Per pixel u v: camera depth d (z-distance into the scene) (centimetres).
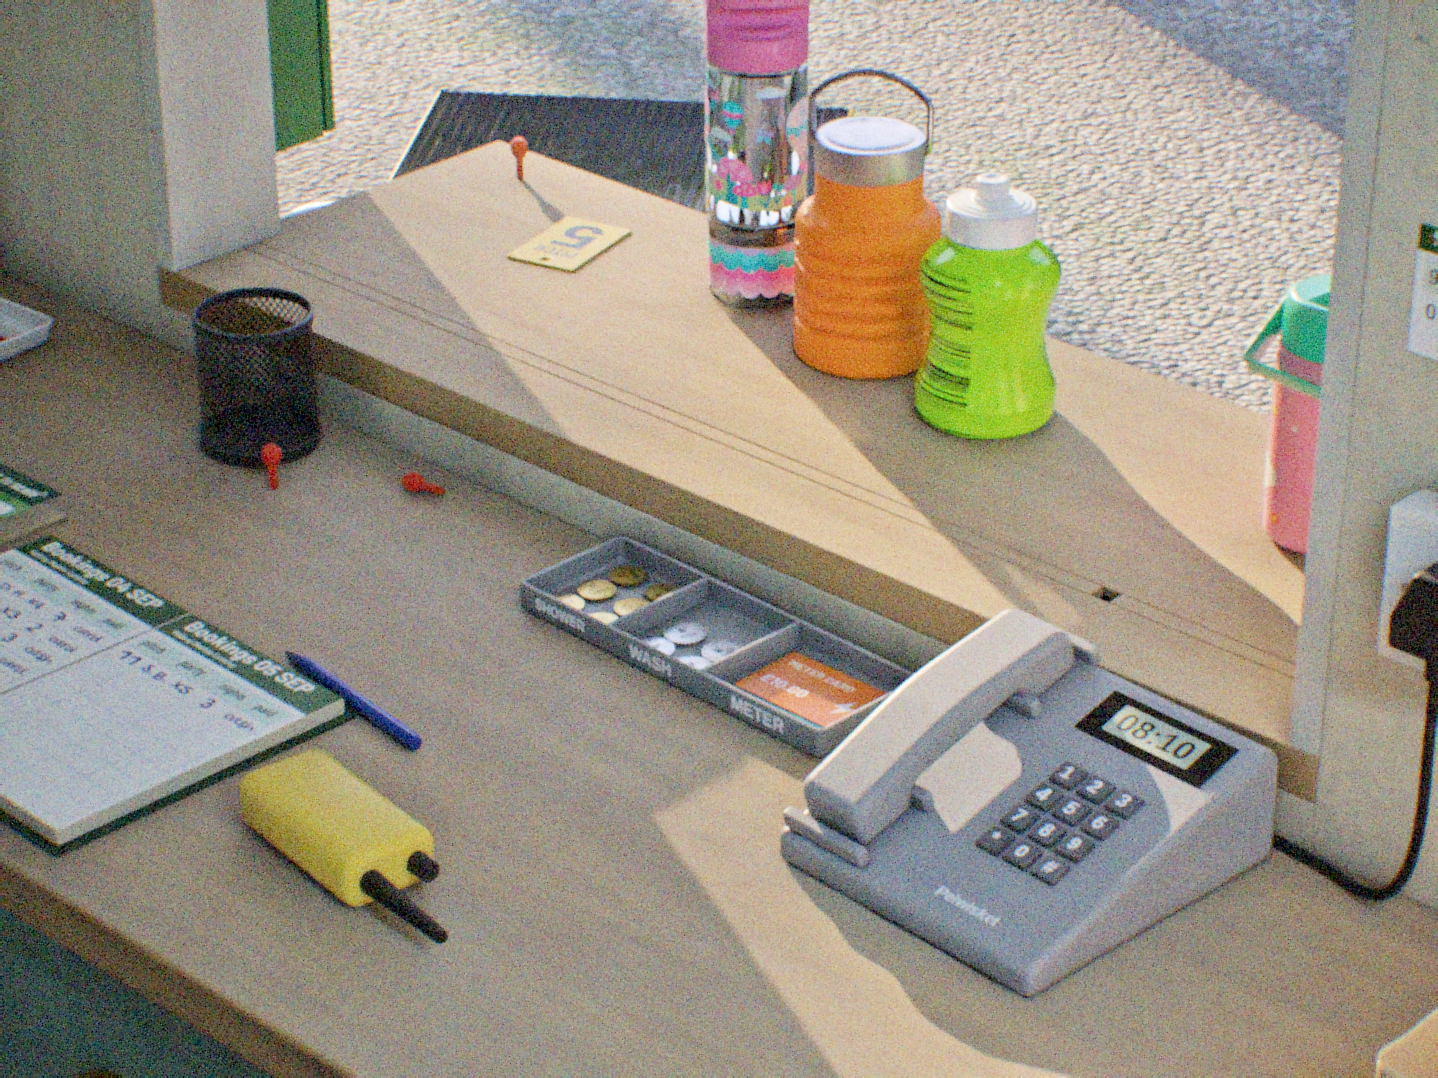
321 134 267.0
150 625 212.5
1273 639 201.8
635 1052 176.1
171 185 246.1
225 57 246.0
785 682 207.9
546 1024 178.2
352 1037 177.2
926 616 207.6
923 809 189.6
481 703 207.0
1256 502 217.3
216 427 239.5
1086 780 189.1
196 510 229.2
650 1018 178.7
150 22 240.6
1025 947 180.4
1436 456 177.5
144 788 195.8
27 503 226.0
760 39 233.8
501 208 259.8
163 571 221.6
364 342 238.4
